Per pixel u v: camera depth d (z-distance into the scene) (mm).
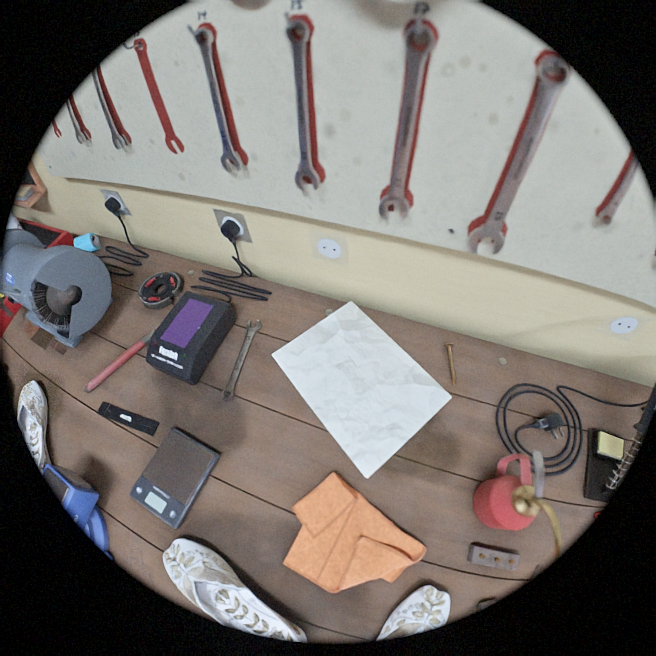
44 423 481
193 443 464
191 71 331
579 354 549
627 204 275
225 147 391
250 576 369
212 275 701
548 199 313
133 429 494
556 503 407
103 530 381
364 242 524
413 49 244
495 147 294
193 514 418
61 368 563
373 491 438
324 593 357
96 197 703
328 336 600
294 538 401
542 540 377
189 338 533
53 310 488
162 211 656
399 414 505
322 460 466
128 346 595
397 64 265
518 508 328
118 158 500
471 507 417
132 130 436
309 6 243
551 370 544
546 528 387
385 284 593
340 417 505
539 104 236
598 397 505
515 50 217
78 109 426
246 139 391
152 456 455
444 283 535
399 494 434
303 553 385
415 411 508
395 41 249
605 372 560
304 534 399
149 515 413
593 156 258
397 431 489
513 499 338
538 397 514
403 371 553
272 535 403
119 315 643
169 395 532
